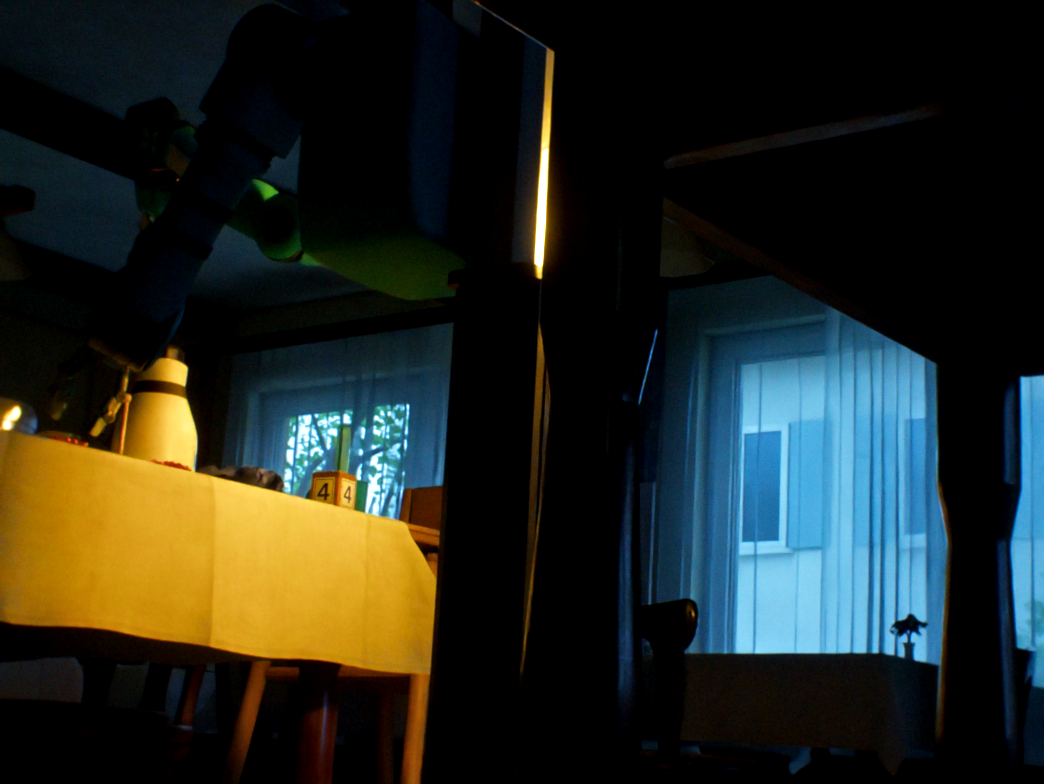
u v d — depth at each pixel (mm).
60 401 2170
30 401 9233
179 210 1866
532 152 1913
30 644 3069
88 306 9020
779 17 833
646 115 872
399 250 1953
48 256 8074
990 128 1035
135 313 1868
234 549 2264
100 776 8832
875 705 4220
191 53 5780
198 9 5445
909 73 784
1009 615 1207
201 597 2203
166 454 2541
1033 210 1170
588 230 852
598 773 797
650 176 868
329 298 8598
